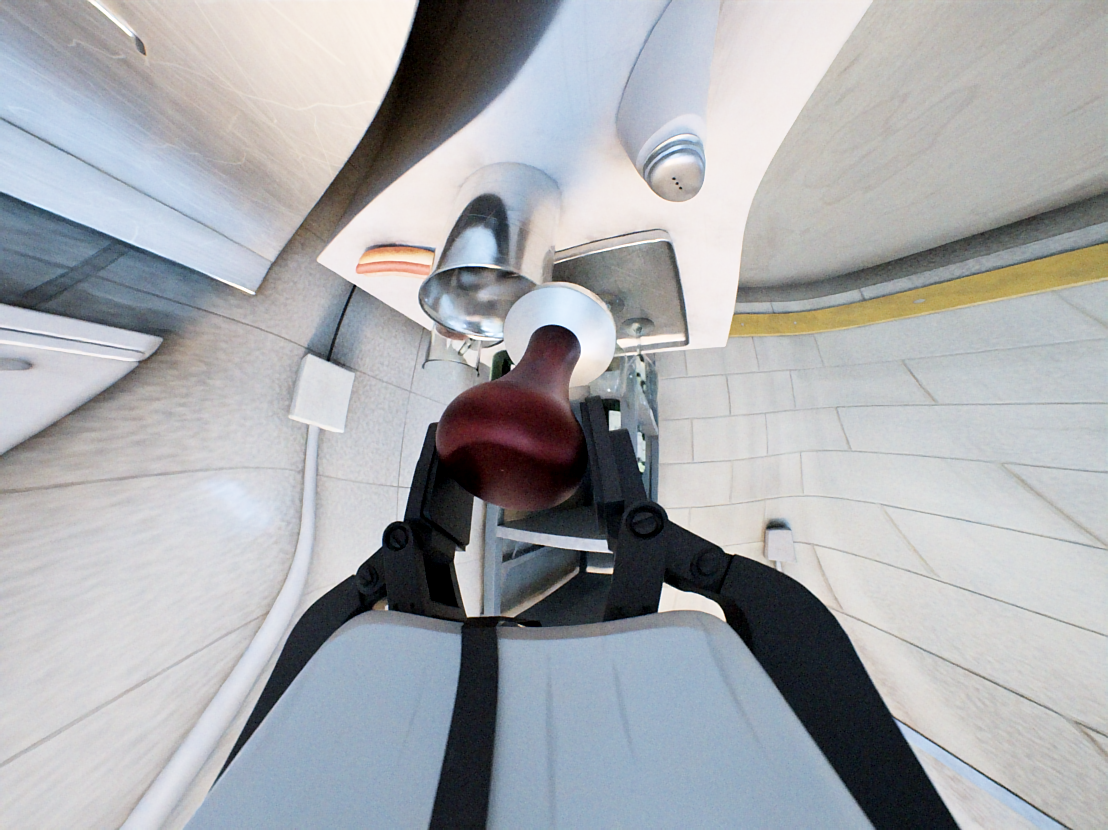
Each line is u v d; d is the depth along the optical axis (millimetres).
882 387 968
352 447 428
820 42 145
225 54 149
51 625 212
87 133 204
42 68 181
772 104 157
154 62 162
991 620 800
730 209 218
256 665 256
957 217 966
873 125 712
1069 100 769
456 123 194
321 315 367
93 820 238
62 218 215
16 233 212
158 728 244
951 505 850
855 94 662
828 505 934
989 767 779
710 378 1400
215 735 249
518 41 164
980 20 633
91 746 230
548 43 137
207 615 247
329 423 348
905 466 892
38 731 218
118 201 225
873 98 674
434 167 203
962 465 865
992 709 785
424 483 80
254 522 263
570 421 75
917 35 624
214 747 266
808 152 729
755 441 1199
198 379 240
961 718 792
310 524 296
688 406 1421
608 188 233
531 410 70
